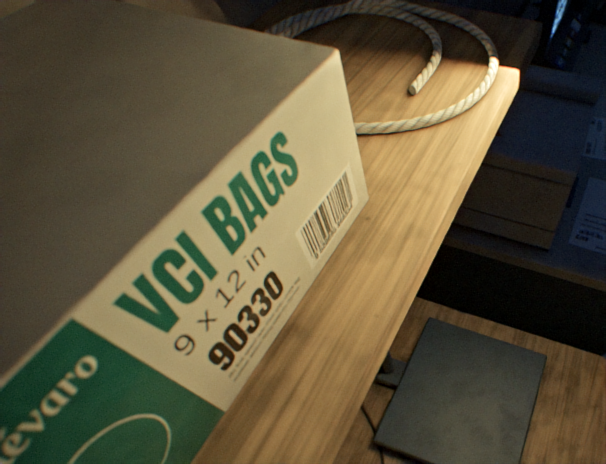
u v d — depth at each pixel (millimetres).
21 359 108
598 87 948
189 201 142
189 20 207
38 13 208
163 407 160
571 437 854
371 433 850
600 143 1234
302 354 219
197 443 187
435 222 272
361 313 233
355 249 258
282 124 175
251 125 163
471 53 389
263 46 195
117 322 130
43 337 112
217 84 177
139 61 186
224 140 157
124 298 130
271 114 168
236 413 201
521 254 998
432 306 1019
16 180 143
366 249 258
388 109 338
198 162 150
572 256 998
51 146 153
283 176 186
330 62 193
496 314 1252
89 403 130
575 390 909
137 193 141
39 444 119
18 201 138
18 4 256
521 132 908
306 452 192
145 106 168
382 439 805
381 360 239
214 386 186
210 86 176
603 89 1392
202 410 183
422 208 278
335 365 216
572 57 1285
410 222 271
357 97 347
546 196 857
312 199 215
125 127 160
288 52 193
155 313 143
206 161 151
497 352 911
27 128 159
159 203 139
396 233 266
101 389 132
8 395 107
